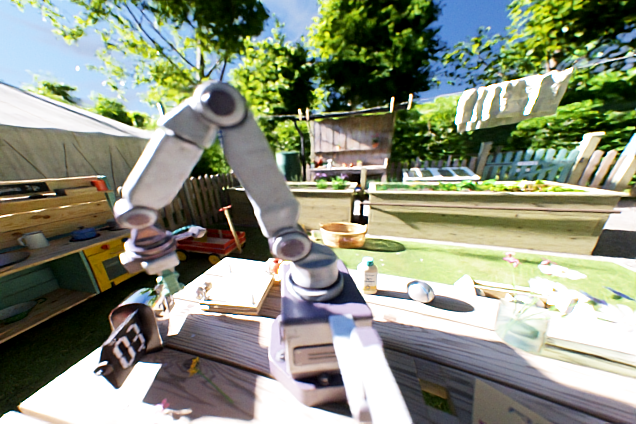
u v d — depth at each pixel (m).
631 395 0.481
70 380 0.521
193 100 0.303
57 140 2.636
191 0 11.868
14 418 0.473
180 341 0.578
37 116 2.790
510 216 2.255
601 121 5.100
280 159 4.807
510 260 0.530
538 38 13.603
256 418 0.421
